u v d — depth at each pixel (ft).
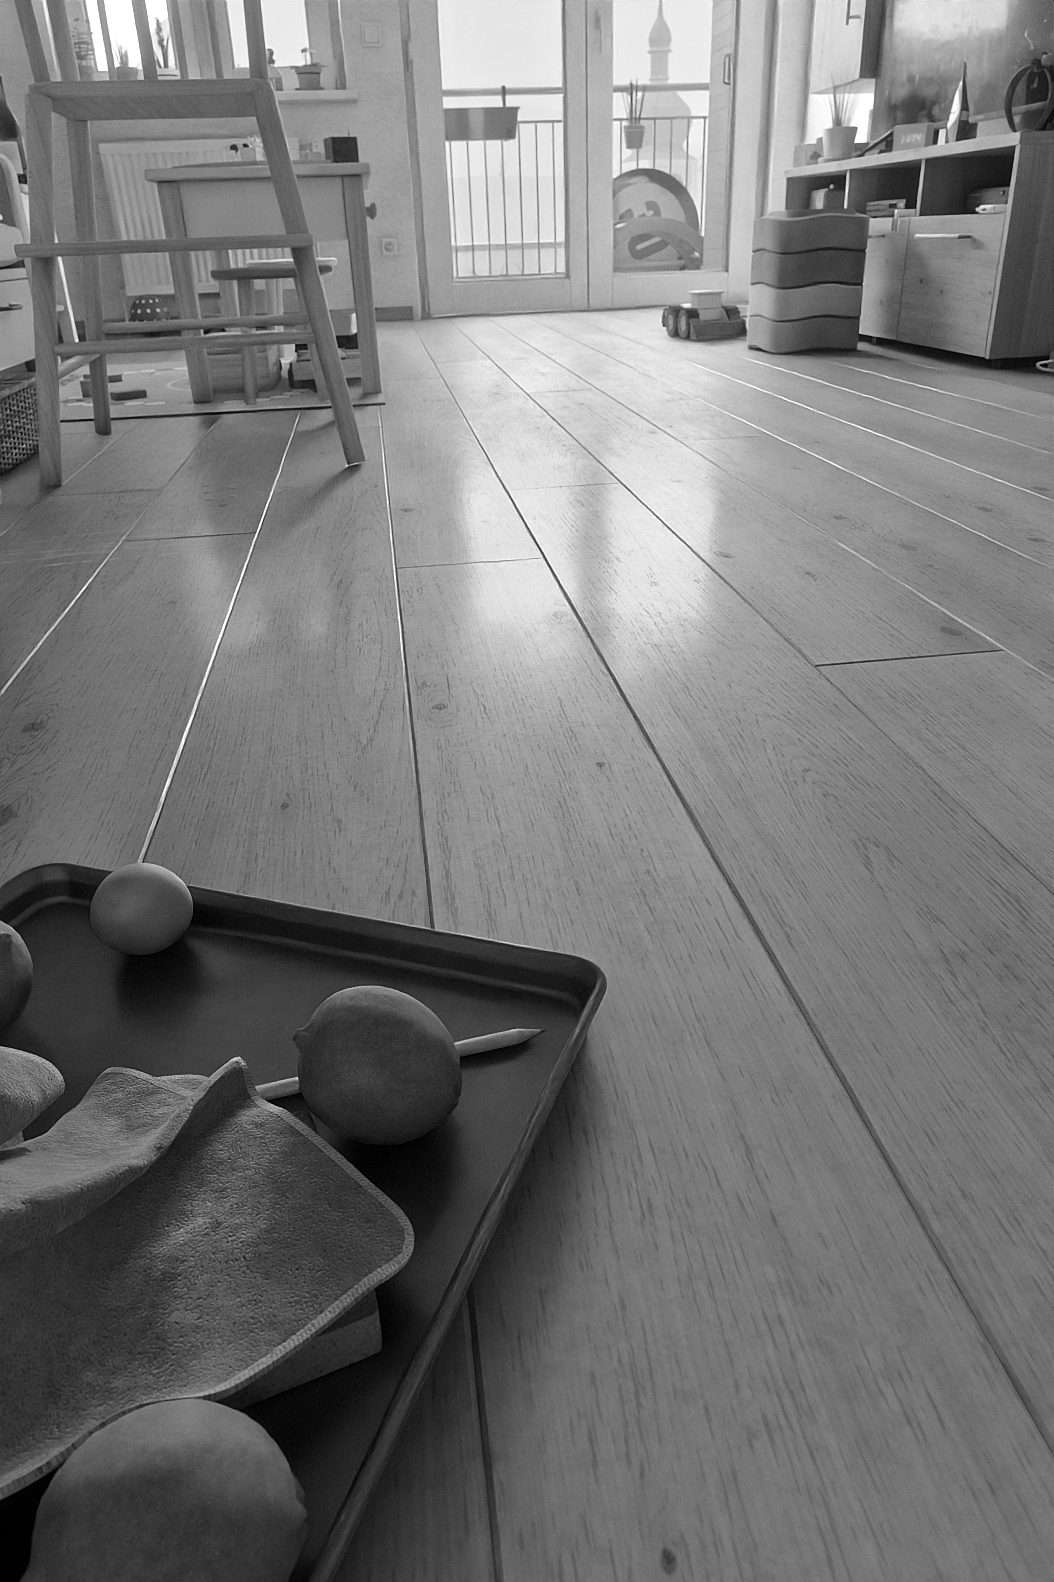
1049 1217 1.353
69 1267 1.194
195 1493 0.904
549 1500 1.071
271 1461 0.970
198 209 7.863
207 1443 0.943
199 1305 1.166
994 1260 1.300
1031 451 5.695
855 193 10.980
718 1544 1.030
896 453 5.775
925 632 3.271
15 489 5.712
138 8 5.242
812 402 7.497
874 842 2.181
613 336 12.612
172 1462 0.914
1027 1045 1.634
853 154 11.961
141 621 3.627
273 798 2.442
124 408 8.280
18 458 6.330
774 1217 1.367
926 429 6.392
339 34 14.842
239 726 2.812
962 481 5.113
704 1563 1.016
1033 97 8.780
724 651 3.185
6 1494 0.929
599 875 2.104
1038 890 2.007
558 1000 1.762
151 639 3.458
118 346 5.589
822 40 12.275
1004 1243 1.321
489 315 16.559
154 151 14.611
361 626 3.503
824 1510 1.054
